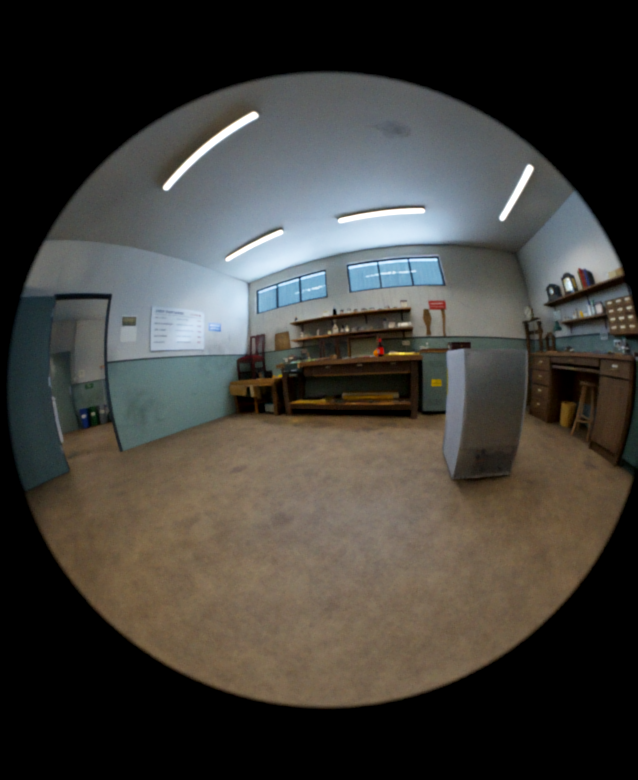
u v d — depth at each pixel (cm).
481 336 231.6
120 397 141.7
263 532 73.6
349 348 286.4
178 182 60.6
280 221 184.3
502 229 123.6
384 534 69.1
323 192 136.1
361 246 263.8
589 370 49.1
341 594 40.0
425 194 119.2
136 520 53.9
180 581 31.6
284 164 86.1
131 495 73.0
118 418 136.9
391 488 104.8
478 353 82.9
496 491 72.5
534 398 153.5
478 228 148.5
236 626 20.6
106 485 68.4
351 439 192.4
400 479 112.8
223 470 133.8
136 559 29.3
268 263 298.5
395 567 49.1
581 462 40.2
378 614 28.9
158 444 174.7
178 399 232.6
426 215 159.6
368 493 103.3
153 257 152.4
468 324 237.4
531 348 192.3
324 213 176.8
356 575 48.5
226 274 303.9
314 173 104.1
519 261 162.1
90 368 216.9
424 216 162.8
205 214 129.1
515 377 74.2
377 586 41.6
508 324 206.4
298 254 281.8
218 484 113.1
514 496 61.0
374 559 55.5
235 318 343.9
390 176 102.3
